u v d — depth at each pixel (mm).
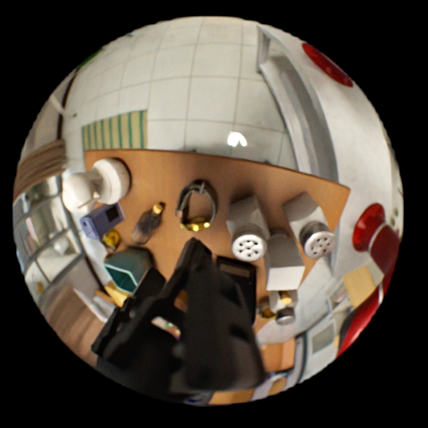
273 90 565
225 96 741
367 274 662
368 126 211
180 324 59
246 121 783
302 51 174
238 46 547
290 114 589
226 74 673
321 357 812
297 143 643
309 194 204
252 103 726
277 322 214
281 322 213
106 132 994
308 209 165
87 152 265
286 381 894
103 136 1016
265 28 144
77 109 939
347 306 847
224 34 497
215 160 219
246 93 706
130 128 943
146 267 311
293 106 561
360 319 132
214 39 540
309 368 808
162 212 282
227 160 215
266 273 192
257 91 685
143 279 121
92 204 193
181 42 579
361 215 336
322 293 1206
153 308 56
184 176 241
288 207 202
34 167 809
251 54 564
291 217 179
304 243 142
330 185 188
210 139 879
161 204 275
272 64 481
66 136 1107
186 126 872
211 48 589
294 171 198
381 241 226
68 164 1262
